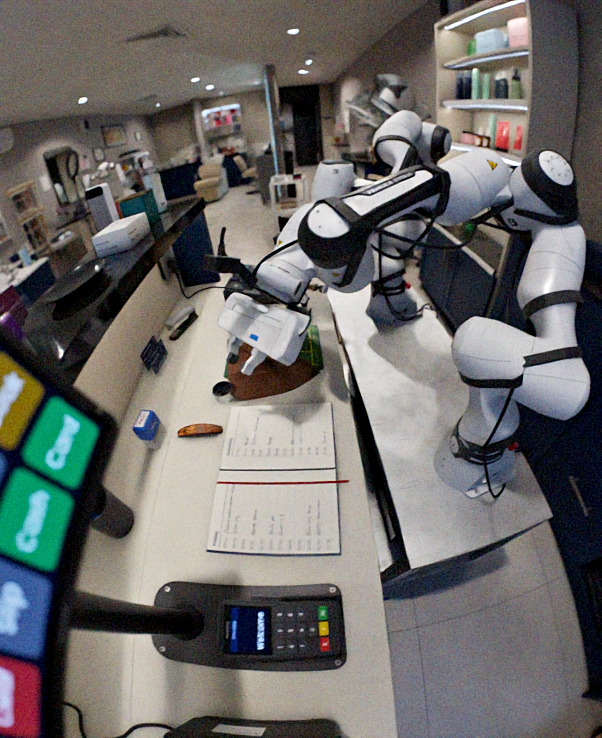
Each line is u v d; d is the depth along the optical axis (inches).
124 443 22.82
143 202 24.14
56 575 3.70
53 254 129.96
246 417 23.55
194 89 164.41
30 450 4.34
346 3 50.98
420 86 72.55
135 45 59.28
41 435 4.69
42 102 71.15
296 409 23.72
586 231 33.31
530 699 17.14
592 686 13.09
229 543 16.48
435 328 40.17
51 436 4.90
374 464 42.11
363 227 13.56
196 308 37.19
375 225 14.23
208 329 33.42
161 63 88.27
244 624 11.05
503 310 49.24
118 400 24.31
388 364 35.86
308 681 10.52
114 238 20.33
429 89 68.06
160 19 45.92
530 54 19.58
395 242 33.31
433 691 23.16
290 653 10.35
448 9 34.02
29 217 105.99
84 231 137.23
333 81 200.92
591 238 32.61
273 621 11.44
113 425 6.65
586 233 33.44
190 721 7.57
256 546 16.29
